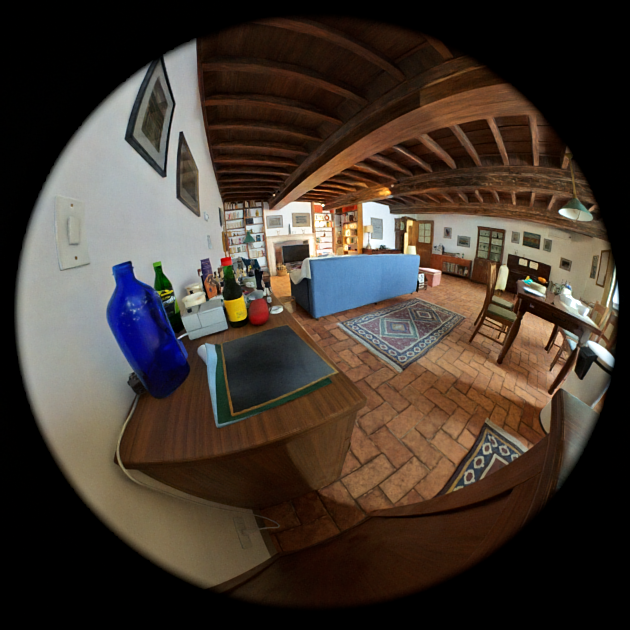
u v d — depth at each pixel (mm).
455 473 424
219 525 156
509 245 2778
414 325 1907
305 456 252
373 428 826
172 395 207
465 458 473
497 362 1042
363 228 4830
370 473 573
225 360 283
